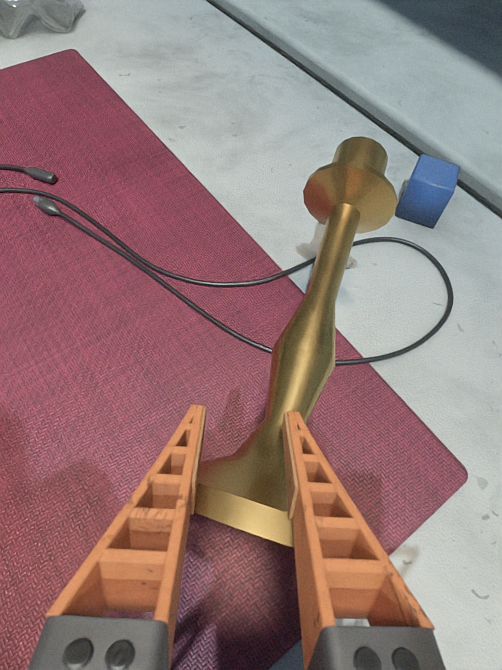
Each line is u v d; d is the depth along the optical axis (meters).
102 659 0.067
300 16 0.505
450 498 0.233
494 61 0.476
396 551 0.218
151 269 0.300
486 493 0.235
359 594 0.091
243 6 0.515
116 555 0.084
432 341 0.283
